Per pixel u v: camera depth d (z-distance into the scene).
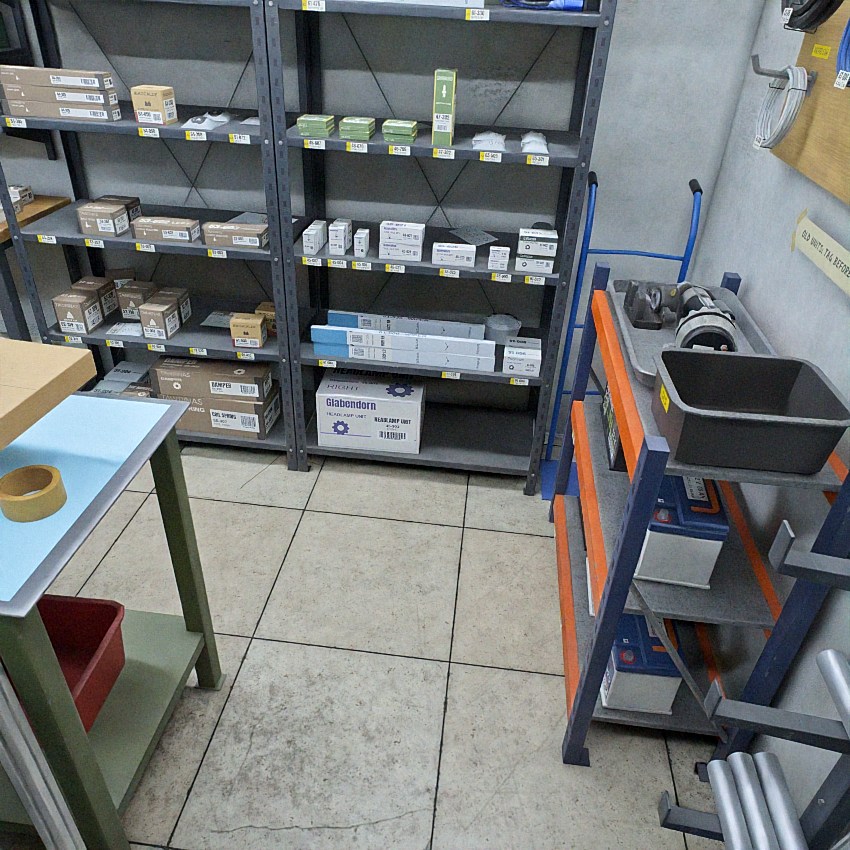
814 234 1.575
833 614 1.391
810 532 1.516
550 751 1.797
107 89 2.093
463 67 2.315
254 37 1.922
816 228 1.568
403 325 2.538
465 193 2.541
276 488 2.658
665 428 1.350
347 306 2.843
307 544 2.406
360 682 1.946
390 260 2.269
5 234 2.365
